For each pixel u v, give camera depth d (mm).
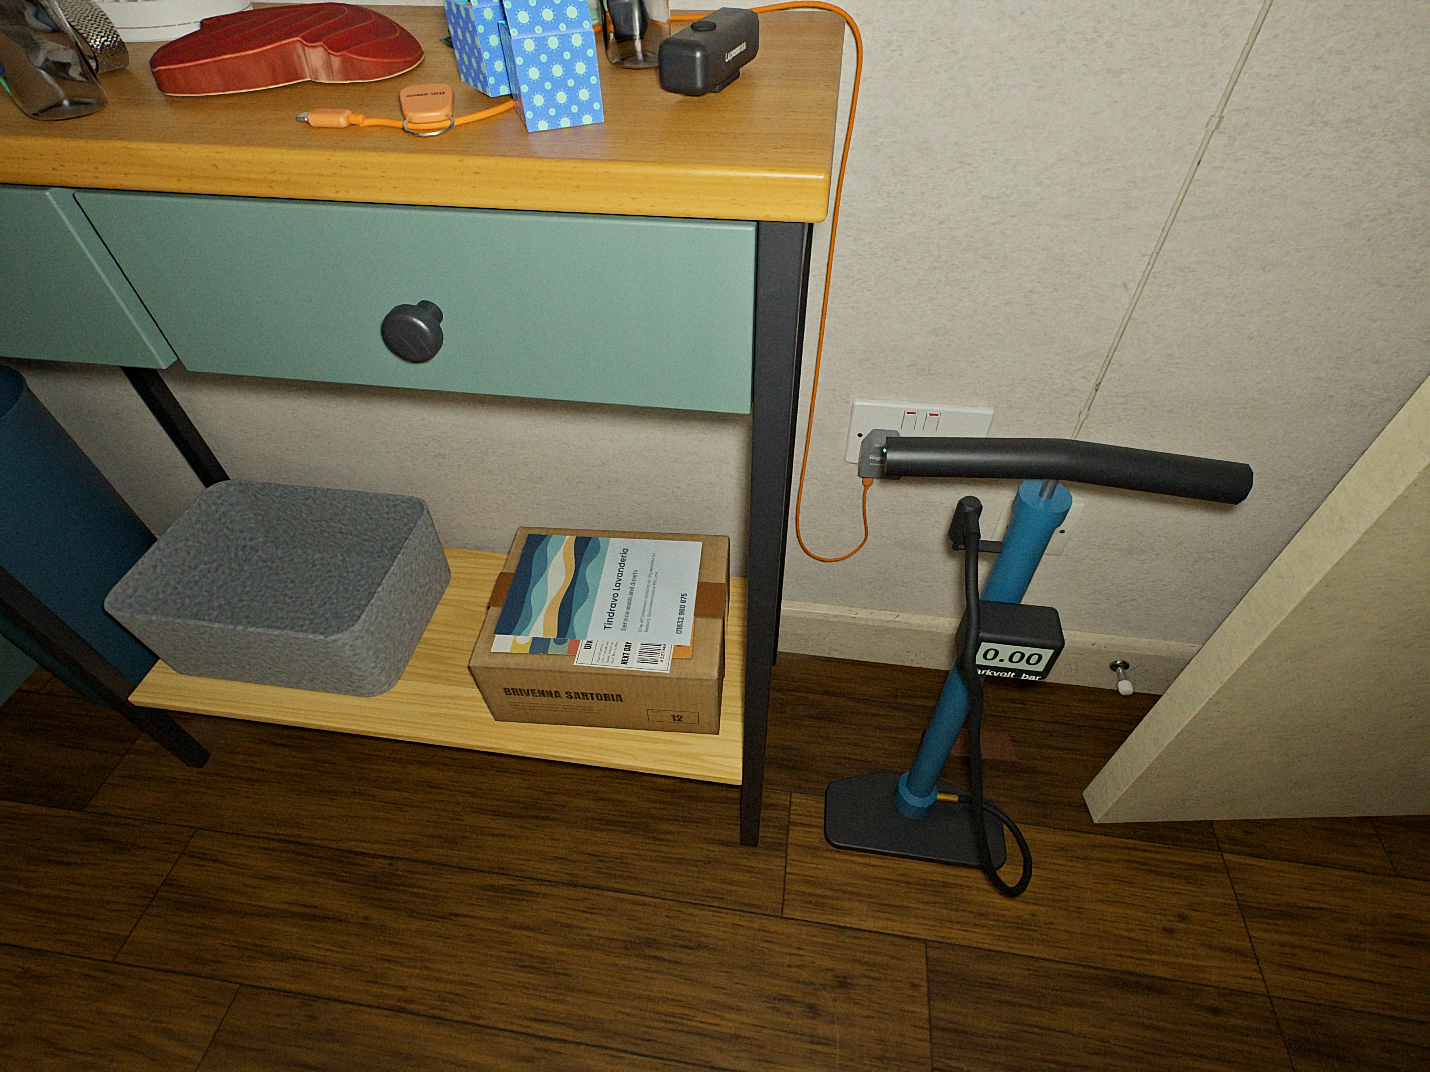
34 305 441
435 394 856
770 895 864
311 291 404
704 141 340
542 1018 784
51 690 1081
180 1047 774
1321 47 510
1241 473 492
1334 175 563
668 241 352
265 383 884
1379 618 602
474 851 906
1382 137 542
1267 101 536
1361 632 616
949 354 719
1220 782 826
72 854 915
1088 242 624
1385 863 878
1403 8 489
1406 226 581
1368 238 591
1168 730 752
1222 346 673
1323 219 586
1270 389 697
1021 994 791
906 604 1004
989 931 833
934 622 1009
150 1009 799
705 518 940
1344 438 723
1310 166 561
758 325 380
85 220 405
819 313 708
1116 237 618
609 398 427
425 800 953
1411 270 604
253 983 813
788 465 796
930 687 1054
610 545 855
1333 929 830
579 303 384
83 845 923
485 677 763
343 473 981
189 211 380
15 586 731
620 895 867
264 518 977
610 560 839
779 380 402
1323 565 558
